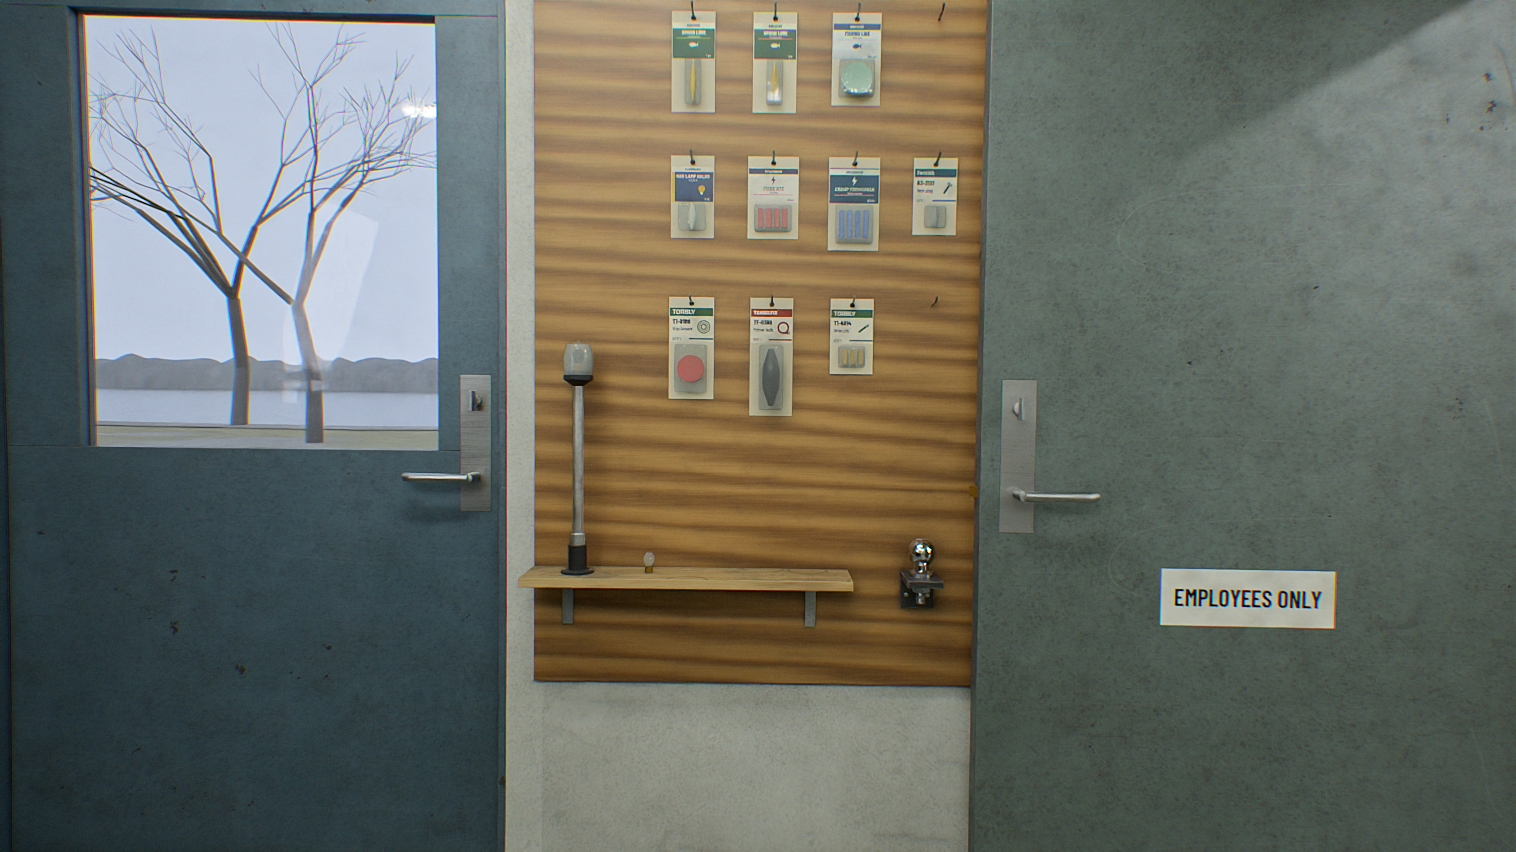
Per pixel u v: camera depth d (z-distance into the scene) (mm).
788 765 1756
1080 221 1595
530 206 1714
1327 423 1608
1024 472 1613
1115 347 1604
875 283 1702
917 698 1749
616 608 1731
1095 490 1615
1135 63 1583
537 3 1684
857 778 1757
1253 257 1596
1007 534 1619
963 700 1749
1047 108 1587
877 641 1731
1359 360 1603
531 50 1702
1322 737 1631
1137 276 1599
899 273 1701
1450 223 1592
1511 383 1603
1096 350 1605
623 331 1709
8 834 1845
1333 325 1600
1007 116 1588
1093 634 1626
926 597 1719
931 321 1705
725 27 1684
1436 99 1583
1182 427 1610
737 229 1700
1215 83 1584
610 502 1723
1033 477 1614
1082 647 1627
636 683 1751
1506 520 1613
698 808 1761
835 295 1704
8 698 1835
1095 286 1600
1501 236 1592
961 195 1695
